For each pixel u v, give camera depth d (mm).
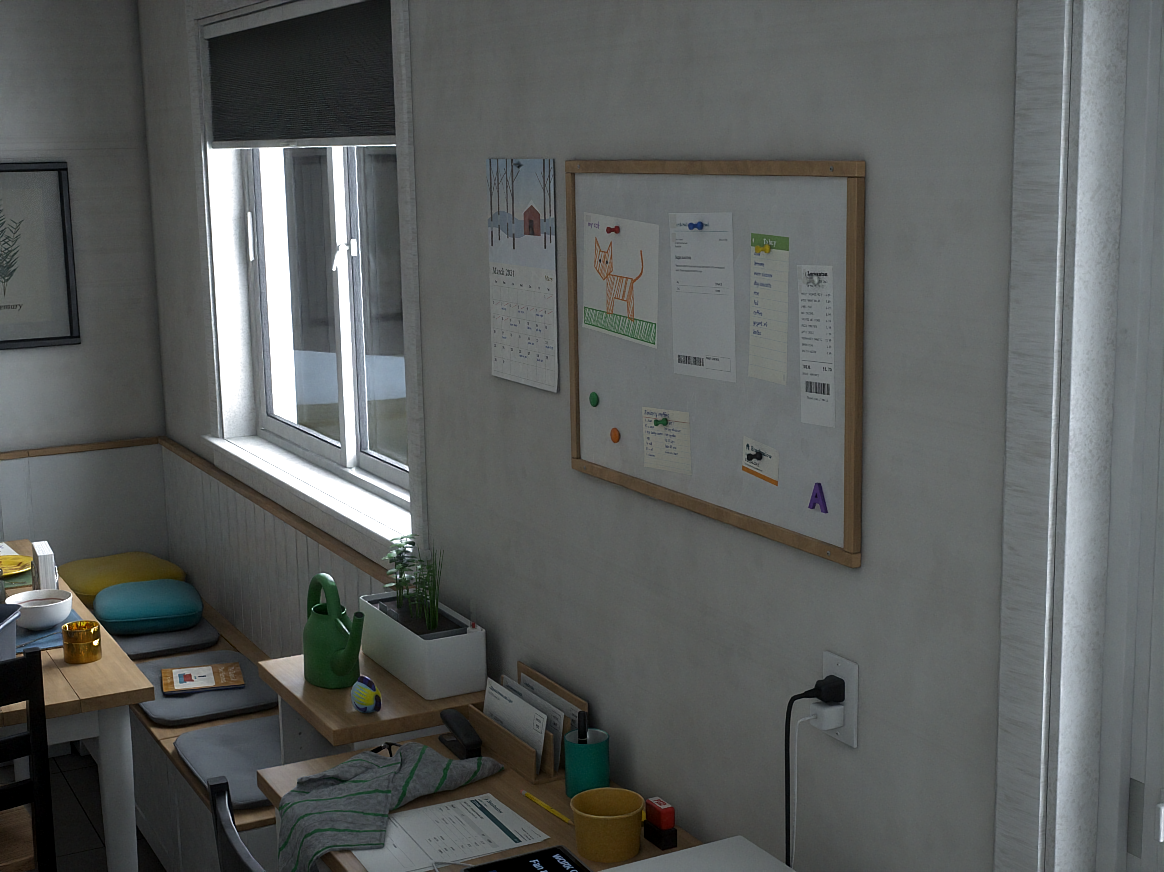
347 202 4076
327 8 3676
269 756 3651
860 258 2029
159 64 5011
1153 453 1756
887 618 2065
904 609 2033
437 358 3287
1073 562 1784
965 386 1891
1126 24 1704
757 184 2211
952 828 1993
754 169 2200
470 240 3085
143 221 5290
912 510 1999
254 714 4048
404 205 3318
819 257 2104
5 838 3326
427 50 3175
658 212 2449
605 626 2754
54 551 5291
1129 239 1735
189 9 4598
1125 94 1720
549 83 2735
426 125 3217
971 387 1882
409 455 3442
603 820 2450
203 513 4983
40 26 5054
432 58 3157
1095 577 1803
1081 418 1758
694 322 2389
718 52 2276
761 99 2195
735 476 2334
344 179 4078
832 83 2055
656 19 2413
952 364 1907
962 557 1926
